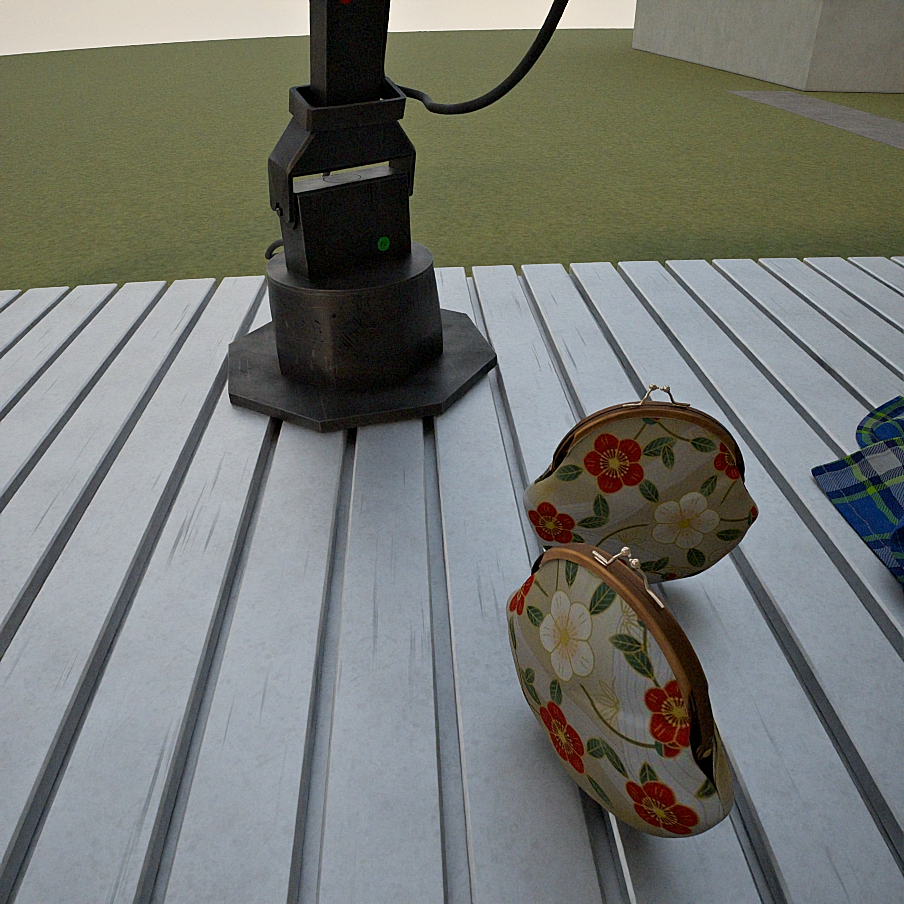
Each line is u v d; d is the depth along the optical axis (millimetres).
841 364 533
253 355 543
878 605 329
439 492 418
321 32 395
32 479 426
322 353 481
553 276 702
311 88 426
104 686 296
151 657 310
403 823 245
